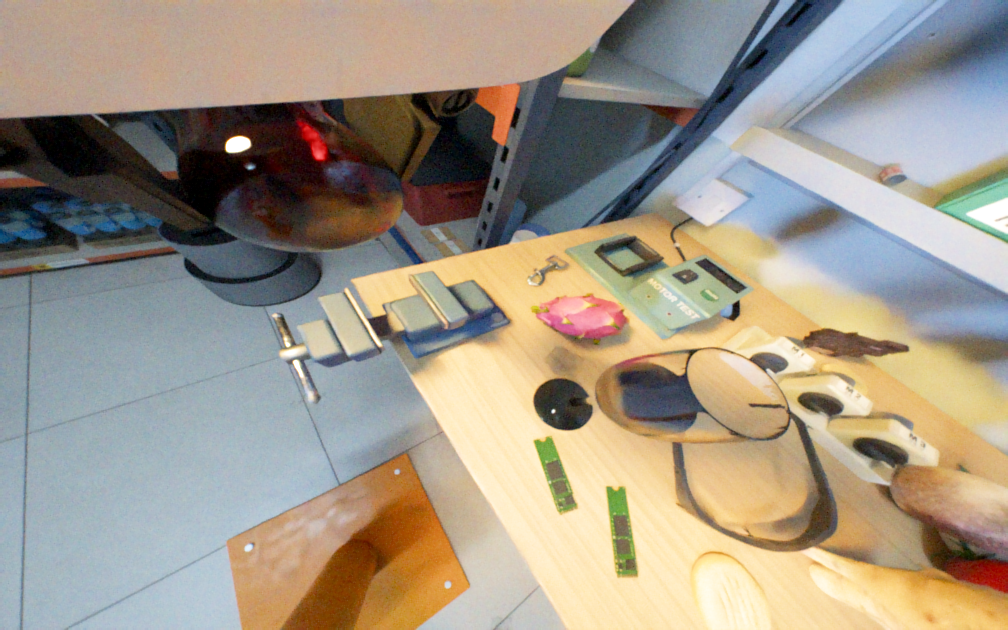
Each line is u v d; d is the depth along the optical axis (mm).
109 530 703
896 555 280
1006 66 280
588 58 316
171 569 687
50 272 1048
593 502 249
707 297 348
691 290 355
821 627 230
